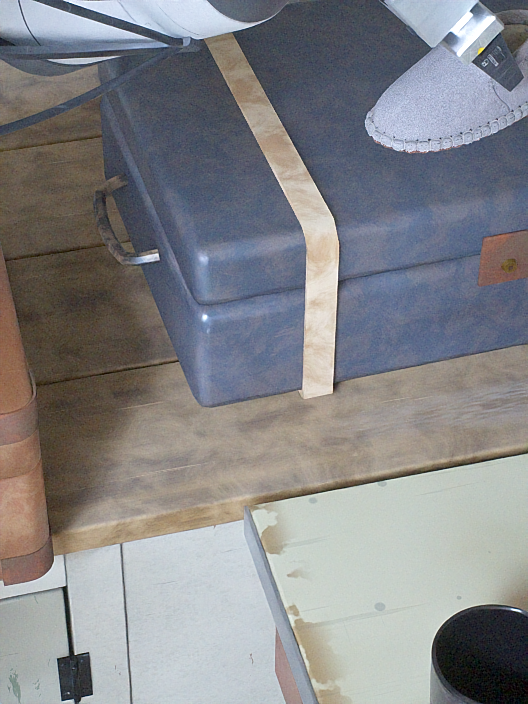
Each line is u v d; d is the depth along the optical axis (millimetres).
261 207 1217
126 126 1326
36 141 1533
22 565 1150
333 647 1097
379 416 1281
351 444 1259
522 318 1306
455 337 1298
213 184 1236
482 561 1151
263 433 1267
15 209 1461
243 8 800
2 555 1141
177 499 1218
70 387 1301
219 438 1262
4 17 842
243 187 1234
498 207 1230
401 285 1250
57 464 1242
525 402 1293
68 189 1482
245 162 1256
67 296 1378
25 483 1105
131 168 1350
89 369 1315
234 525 1268
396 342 1284
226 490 1224
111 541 1213
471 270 1262
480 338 1307
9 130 783
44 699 1338
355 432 1268
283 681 1236
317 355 1263
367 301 1249
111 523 1202
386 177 1244
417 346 1293
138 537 1217
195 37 829
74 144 1530
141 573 1276
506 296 1286
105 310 1366
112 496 1219
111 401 1290
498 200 1230
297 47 1370
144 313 1363
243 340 1238
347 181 1240
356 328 1263
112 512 1208
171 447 1255
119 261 1299
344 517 1179
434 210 1220
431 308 1272
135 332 1347
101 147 1527
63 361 1322
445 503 1189
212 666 1367
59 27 841
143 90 1323
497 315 1296
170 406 1287
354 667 1086
